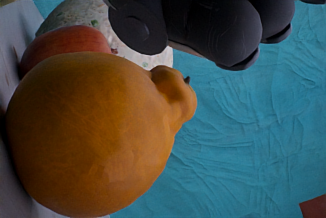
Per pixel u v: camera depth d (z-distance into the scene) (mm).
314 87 1160
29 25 482
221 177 1106
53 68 219
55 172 203
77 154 202
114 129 206
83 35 320
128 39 167
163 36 158
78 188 205
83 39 318
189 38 154
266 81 1153
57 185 205
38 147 204
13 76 299
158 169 226
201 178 1103
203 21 151
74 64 219
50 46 314
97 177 205
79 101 206
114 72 218
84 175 203
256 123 1133
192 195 1099
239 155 1111
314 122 1133
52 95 207
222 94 1138
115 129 206
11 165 218
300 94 1153
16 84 302
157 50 164
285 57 1167
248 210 1114
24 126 208
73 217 224
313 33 1173
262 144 1119
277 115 1139
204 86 1136
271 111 1142
